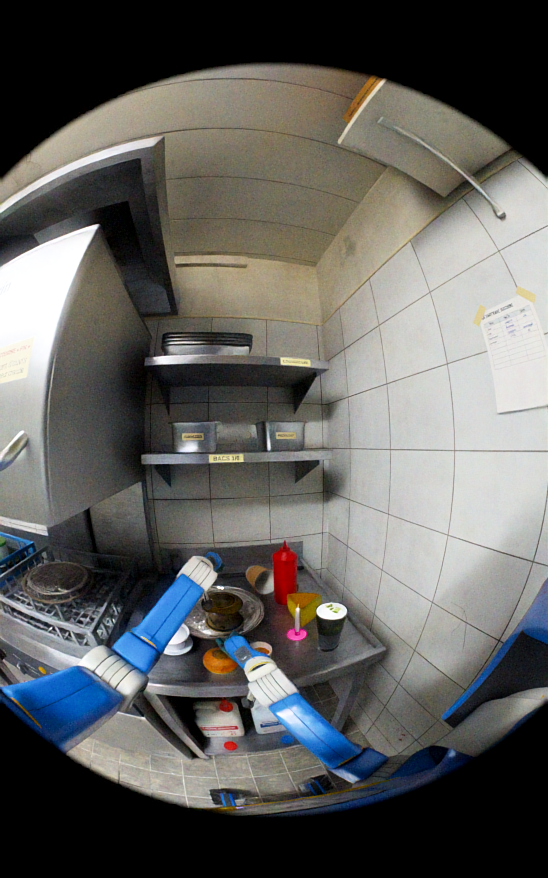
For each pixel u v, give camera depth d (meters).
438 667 0.339
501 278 0.252
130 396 0.725
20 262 0.216
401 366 0.633
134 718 0.243
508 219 0.151
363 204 0.613
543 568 0.186
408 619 0.524
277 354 1.095
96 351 0.444
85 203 0.331
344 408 0.985
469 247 0.295
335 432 1.069
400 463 0.658
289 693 0.254
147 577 0.834
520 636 0.051
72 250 0.260
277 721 0.487
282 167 0.474
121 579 0.629
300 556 1.090
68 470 0.346
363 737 0.430
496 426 0.345
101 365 0.482
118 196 0.378
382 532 0.724
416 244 0.453
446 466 0.486
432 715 0.239
